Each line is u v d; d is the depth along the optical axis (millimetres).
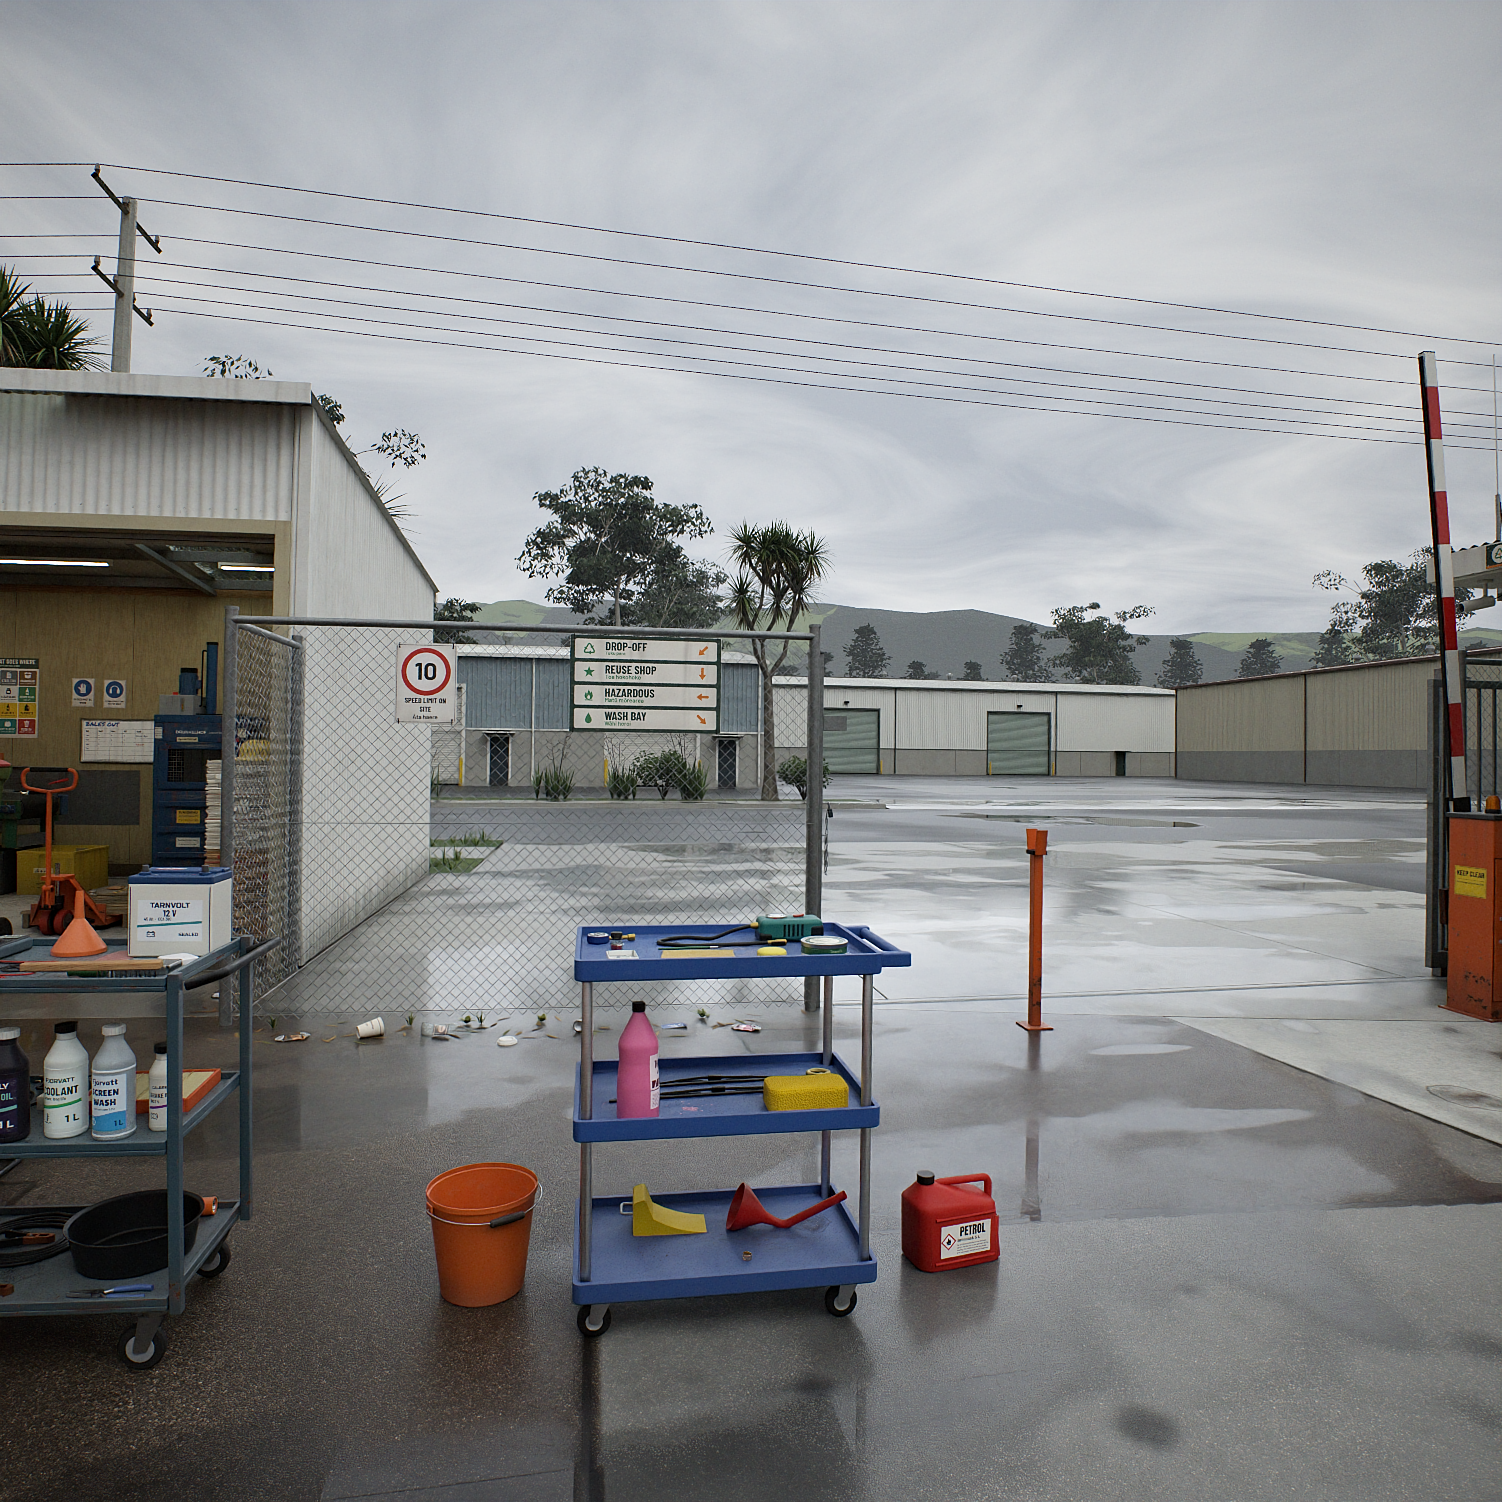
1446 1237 2652
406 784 9317
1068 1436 1871
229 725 4675
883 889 9974
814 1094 2314
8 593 9880
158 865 9275
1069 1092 3894
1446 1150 3266
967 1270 2513
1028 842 4931
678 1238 2433
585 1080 2179
